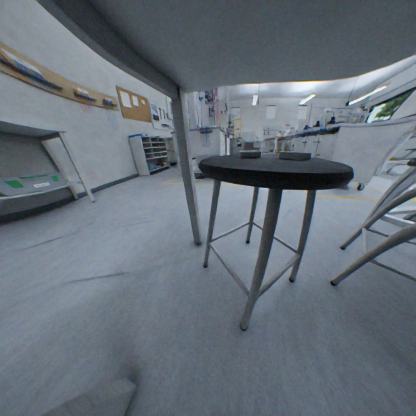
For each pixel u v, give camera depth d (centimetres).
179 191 150.7
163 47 17.7
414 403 21.6
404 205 85.4
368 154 102.7
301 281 42.6
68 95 124.8
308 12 14.0
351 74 24.9
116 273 49.5
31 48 107.1
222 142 180.6
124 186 190.9
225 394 20.5
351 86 439.3
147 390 21.5
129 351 26.1
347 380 21.8
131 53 17.3
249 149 819.1
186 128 40.1
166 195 140.2
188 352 26.2
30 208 105.7
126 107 208.9
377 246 27.6
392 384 22.3
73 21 11.5
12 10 104.1
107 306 36.2
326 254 52.2
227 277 48.1
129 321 32.6
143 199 132.6
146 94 253.1
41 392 23.6
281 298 38.1
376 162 103.6
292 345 25.7
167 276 49.3
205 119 207.3
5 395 24.5
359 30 16.9
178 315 35.4
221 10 13.2
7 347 29.5
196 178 206.3
